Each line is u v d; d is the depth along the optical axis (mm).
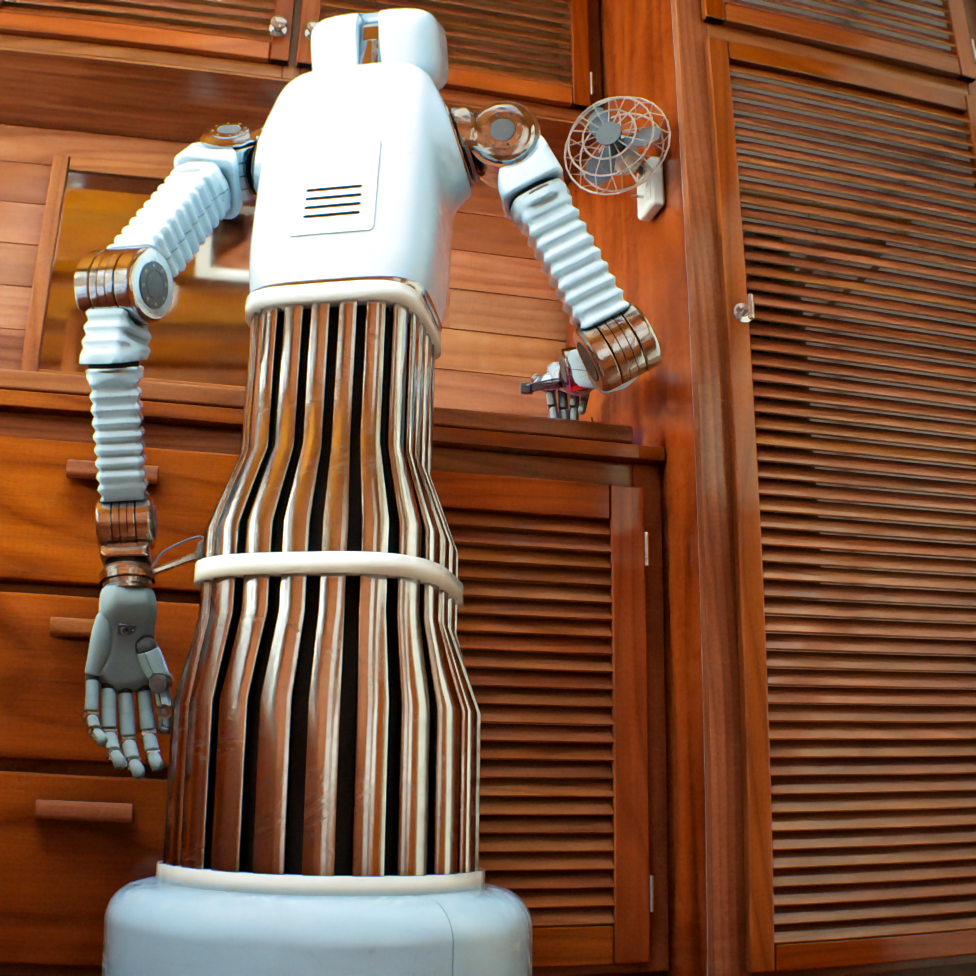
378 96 1437
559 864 1562
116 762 1250
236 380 2119
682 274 1745
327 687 1140
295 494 1240
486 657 1617
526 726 1609
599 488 1717
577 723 1617
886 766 1568
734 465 1625
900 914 1511
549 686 1620
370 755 1130
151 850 1431
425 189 1394
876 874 1522
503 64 2132
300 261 1365
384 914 1050
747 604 1570
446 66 1634
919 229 1830
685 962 1531
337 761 1118
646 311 1886
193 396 1597
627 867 1580
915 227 1832
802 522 1633
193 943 1027
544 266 1489
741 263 1713
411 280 1351
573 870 1574
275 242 1382
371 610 1189
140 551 1335
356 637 1194
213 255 2170
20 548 1486
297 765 1135
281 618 1189
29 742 1427
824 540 1635
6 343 2038
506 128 1465
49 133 2162
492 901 1149
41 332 2040
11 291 2065
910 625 1640
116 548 1334
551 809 1579
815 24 1886
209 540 1259
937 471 1715
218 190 1471
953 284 1826
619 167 1846
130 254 1307
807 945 1466
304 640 1193
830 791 1531
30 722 1434
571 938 1535
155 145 2211
